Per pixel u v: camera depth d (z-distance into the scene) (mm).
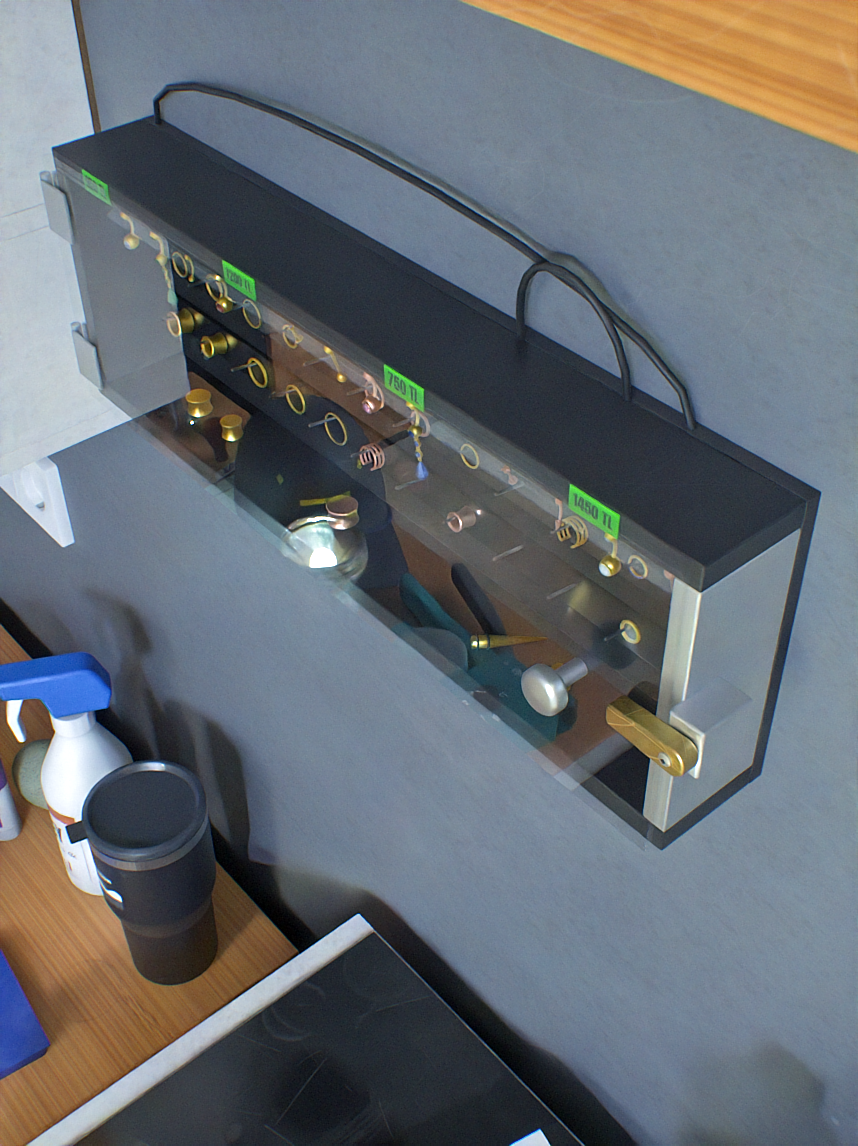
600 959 773
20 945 1127
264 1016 903
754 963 655
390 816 914
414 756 846
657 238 498
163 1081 869
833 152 425
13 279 815
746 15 144
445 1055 880
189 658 1086
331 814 996
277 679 963
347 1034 892
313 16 599
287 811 1065
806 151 433
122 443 995
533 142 527
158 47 712
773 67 144
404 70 567
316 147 641
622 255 516
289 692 956
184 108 719
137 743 1303
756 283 472
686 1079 757
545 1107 859
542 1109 852
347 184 635
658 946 718
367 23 573
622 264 518
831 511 491
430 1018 900
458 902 890
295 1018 901
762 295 472
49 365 861
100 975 1105
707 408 517
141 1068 883
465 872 862
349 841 991
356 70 592
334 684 891
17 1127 1010
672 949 708
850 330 450
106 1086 1035
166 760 1254
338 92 609
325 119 626
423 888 924
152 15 703
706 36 149
